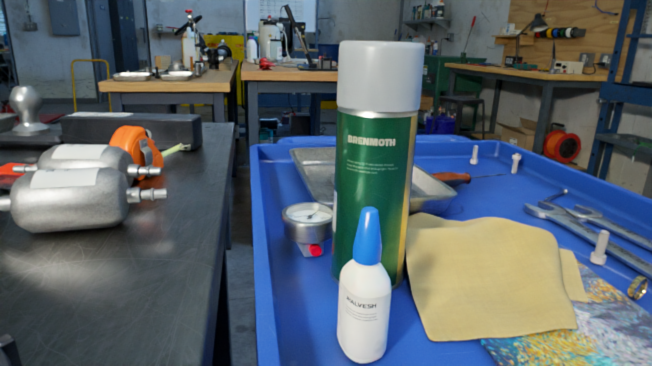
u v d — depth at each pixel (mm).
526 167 693
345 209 323
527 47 3774
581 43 3150
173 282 291
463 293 331
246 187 2988
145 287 284
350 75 292
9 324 242
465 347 278
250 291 1743
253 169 556
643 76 2669
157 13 6443
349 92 296
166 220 391
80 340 232
